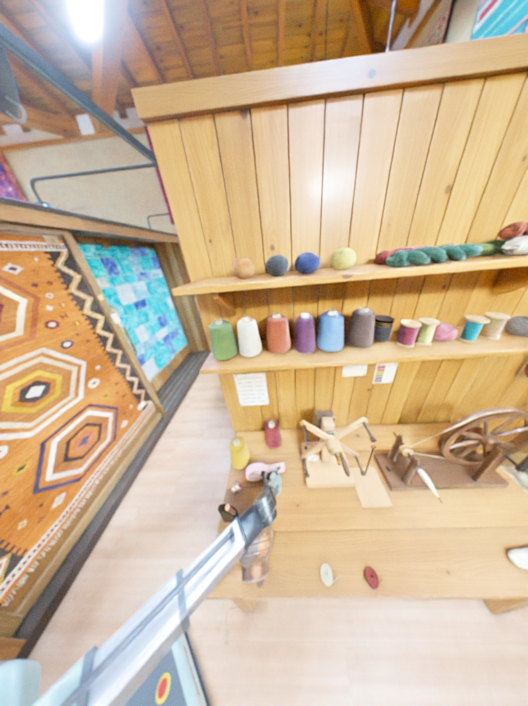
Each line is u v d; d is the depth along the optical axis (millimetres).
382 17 1932
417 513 678
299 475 827
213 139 485
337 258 505
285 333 615
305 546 626
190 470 1463
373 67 416
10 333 869
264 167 510
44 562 932
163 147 493
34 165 2900
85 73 2227
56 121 2561
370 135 478
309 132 477
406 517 671
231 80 426
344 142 485
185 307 2851
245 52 2157
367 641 769
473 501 695
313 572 574
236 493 762
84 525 1110
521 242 461
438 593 521
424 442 914
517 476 1014
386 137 480
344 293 677
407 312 709
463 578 540
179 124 473
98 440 1236
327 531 655
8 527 814
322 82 427
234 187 532
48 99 2368
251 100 441
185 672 638
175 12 1828
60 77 532
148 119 463
